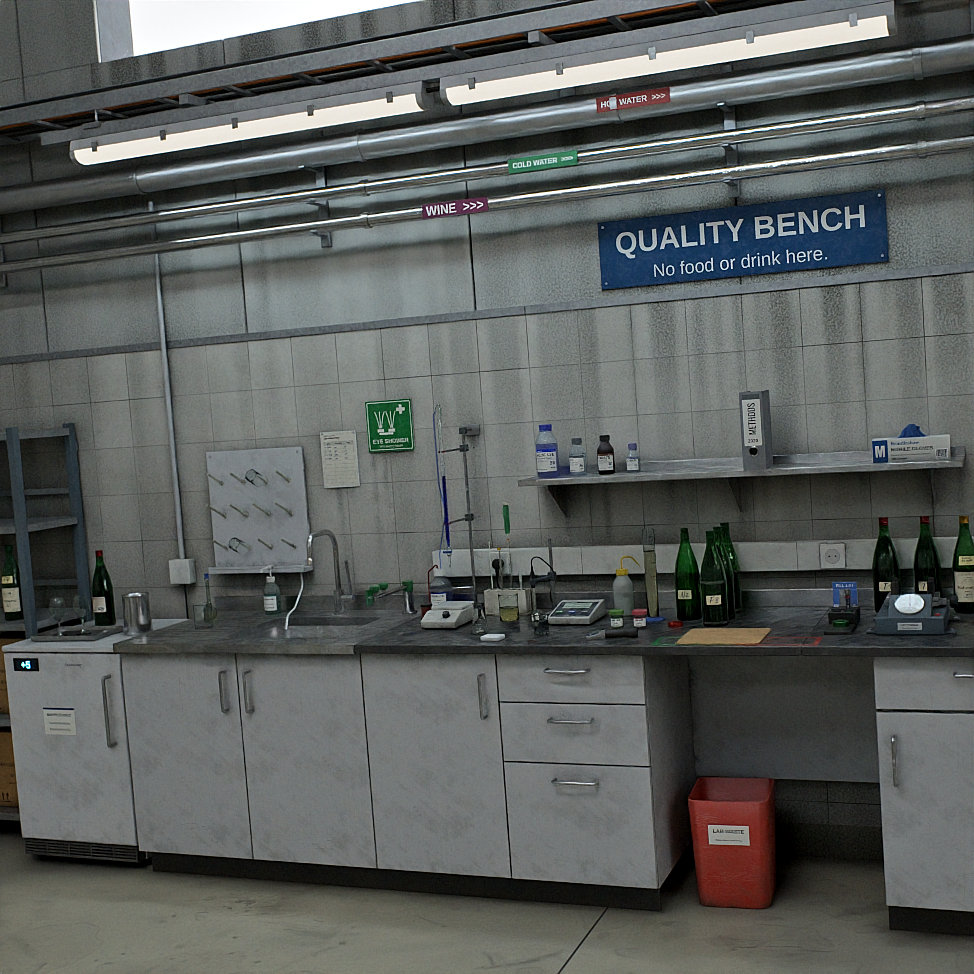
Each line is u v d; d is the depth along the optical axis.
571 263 4.841
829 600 4.589
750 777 4.692
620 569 4.707
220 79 4.919
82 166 5.587
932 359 4.413
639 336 4.772
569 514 4.930
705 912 4.286
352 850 4.638
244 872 4.903
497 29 4.509
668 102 4.509
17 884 5.014
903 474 4.480
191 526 5.548
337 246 5.182
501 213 4.922
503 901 4.503
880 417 4.491
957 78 4.307
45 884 4.993
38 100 5.568
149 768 4.927
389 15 5.015
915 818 3.921
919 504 4.470
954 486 4.423
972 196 4.322
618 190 4.627
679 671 4.612
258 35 5.226
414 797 4.529
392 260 5.101
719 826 4.278
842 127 4.342
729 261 4.623
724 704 4.703
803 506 4.612
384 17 5.023
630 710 4.216
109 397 5.642
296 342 5.287
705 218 4.640
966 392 4.383
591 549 4.856
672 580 4.808
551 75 4.408
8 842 5.531
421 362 5.095
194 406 5.489
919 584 4.337
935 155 4.352
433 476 5.120
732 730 4.701
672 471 4.632
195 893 4.787
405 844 4.558
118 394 5.623
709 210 4.632
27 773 5.197
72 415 5.721
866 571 4.554
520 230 4.901
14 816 5.526
